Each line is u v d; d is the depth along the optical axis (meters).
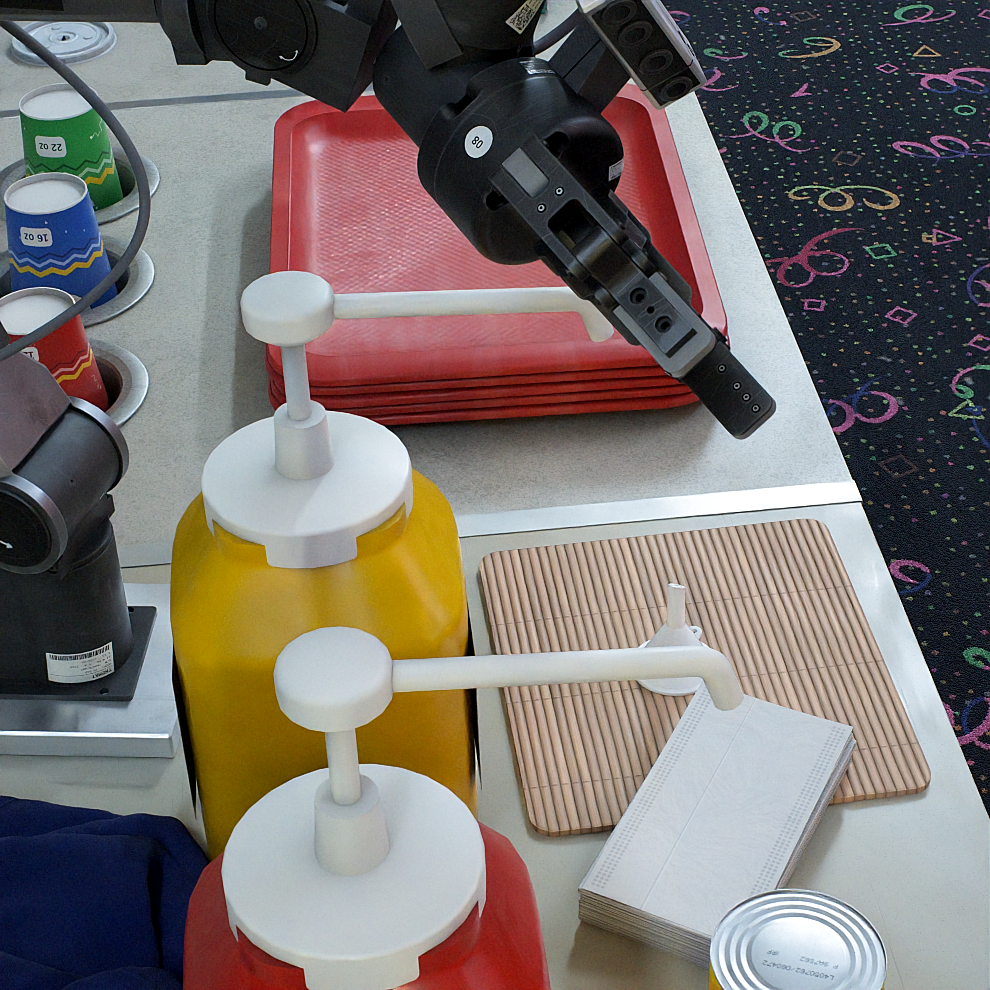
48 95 1.646
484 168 0.822
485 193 0.822
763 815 1.054
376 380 1.347
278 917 0.757
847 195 3.649
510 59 0.841
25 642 1.151
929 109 3.901
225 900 0.803
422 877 0.769
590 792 1.108
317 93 0.882
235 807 1.016
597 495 1.324
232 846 0.787
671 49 0.852
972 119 3.864
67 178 1.531
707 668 0.736
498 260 0.856
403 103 0.867
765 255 3.494
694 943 1.002
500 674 0.728
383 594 0.959
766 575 1.248
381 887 0.765
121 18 0.899
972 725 2.575
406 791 0.806
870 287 3.403
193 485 1.346
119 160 1.704
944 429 3.078
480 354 1.361
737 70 4.059
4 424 1.073
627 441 1.370
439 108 0.850
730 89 3.994
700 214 1.608
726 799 1.063
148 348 1.479
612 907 1.017
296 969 0.750
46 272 1.509
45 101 1.638
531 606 1.232
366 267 1.487
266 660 0.956
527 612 1.228
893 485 2.972
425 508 1.008
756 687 1.170
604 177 0.855
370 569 0.958
